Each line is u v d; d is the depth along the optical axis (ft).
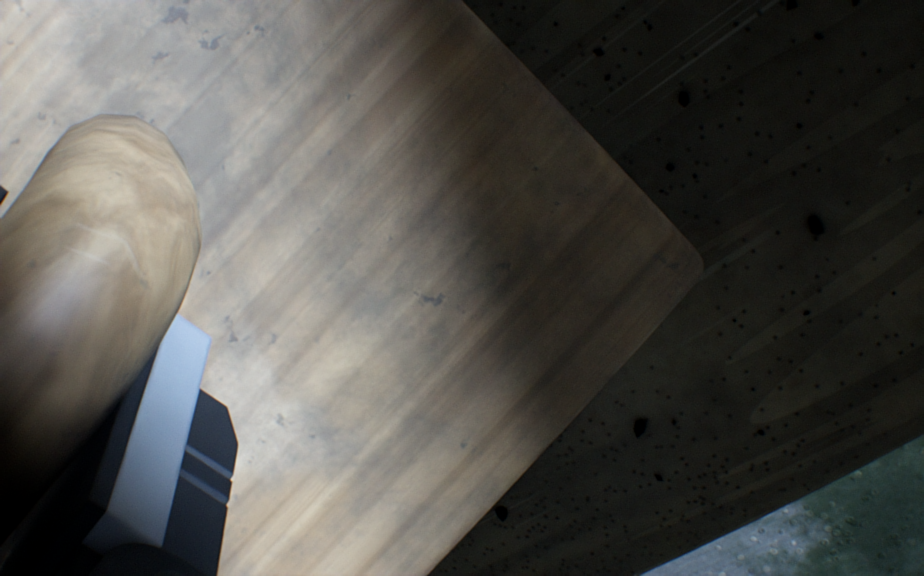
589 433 1.177
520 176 0.475
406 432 0.484
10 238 0.292
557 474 1.214
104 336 0.292
